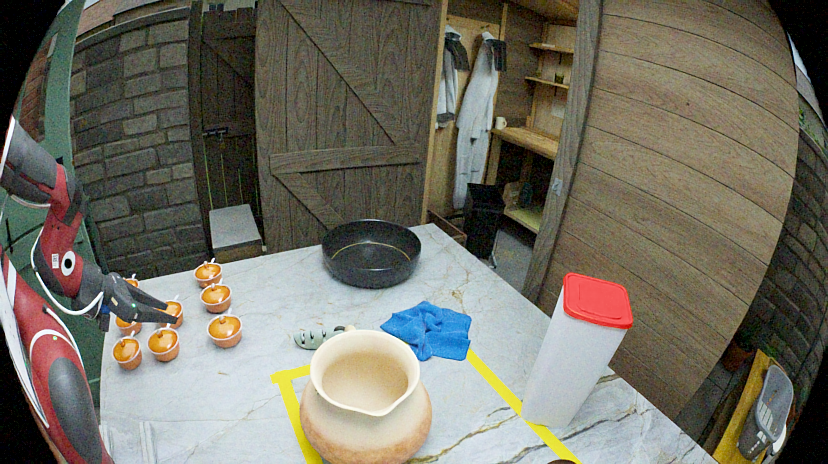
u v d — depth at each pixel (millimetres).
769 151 504
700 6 540
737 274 646
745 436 703
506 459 647
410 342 925
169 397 660
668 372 853
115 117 1539
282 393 748
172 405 643
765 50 398
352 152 1560
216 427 629
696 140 699
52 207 351
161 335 742
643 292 920
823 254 966
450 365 881
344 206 1692
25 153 210
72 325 980
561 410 682
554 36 2788
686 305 795
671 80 713
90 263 468
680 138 739
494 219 2619
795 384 1105
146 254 2014
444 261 1307
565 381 643
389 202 1785
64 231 375
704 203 715
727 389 1567
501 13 2538
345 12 1263
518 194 3249
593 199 1029
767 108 472
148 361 732
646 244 892
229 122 2080
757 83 476
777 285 1505
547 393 675
